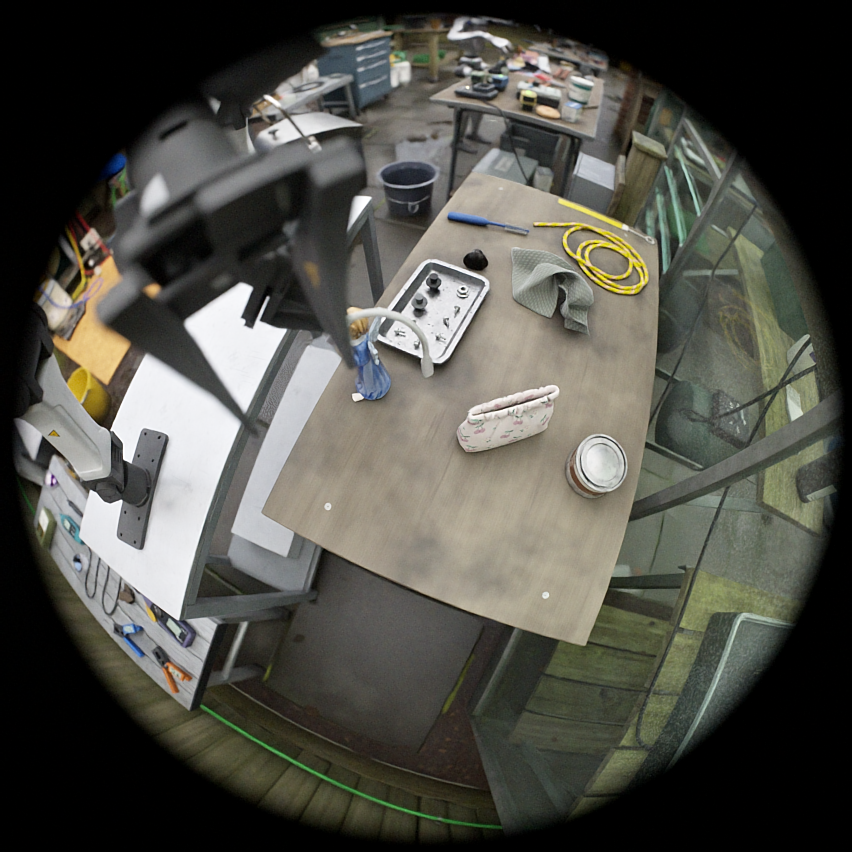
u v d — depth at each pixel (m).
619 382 0.573
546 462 0.526
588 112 0.989
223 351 0.568
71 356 1.530
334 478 0.519
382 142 2.154
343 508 0.504
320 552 1.081
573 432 0.542
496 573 0.472
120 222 0.138
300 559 1.050
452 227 0.701
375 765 0.871
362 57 1.833
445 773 0.894
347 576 1.170
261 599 0.710
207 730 0.642
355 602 1.143
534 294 0.611
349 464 0.526
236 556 1.045
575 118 0.892
